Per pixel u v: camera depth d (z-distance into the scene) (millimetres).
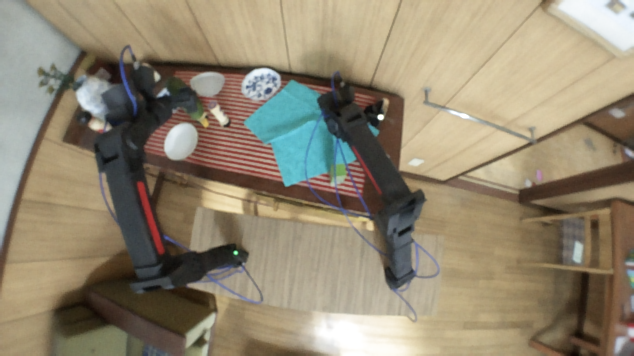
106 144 258
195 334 1047
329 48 664
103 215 1110
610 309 847
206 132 756
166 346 871
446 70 620
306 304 689
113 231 1206
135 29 630
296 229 746
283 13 550
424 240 742
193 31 647
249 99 788
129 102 297
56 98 685
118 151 261
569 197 1262
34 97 587
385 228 441
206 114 736
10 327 510
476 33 454
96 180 1029
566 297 1468
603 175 918
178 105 410
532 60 452
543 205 1616
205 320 1182
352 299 694
